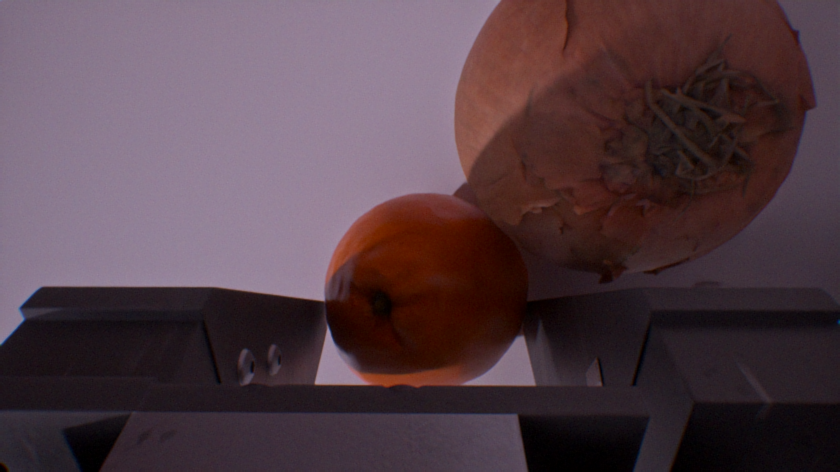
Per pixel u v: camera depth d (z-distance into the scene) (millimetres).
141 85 239
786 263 150
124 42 243
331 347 203
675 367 68
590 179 105
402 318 136
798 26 149
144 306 76
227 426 57
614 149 102
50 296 78
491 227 150
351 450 54
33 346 73
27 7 268
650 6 100
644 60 99
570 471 62
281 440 55
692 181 101
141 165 239
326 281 160
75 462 63
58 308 76
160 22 235
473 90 119
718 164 100
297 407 59
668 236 111
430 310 136
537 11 107
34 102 266
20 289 270
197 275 228
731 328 74
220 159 223
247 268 218
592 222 110
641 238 109
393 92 194
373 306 141
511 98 109
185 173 230
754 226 153
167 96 234
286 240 211
